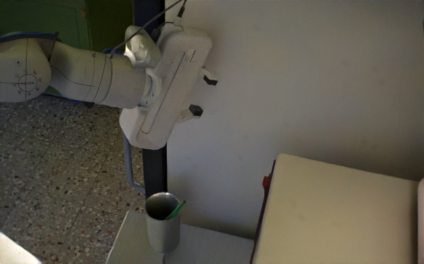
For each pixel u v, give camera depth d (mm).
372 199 737
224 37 837
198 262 1061
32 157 2428
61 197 2271
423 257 593
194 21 830
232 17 807
